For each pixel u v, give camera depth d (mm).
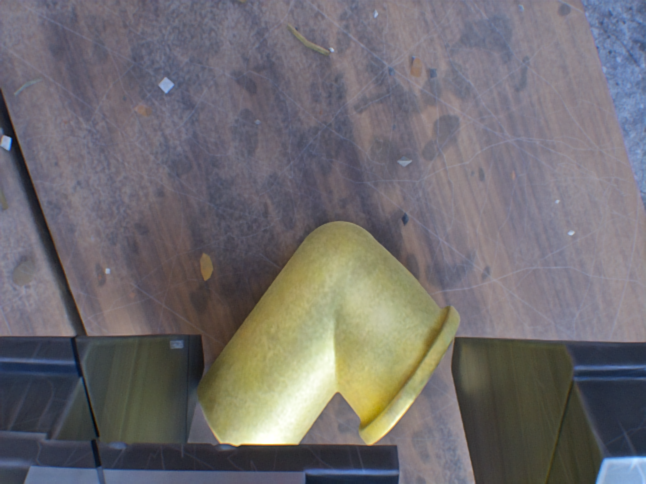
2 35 192
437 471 208
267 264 201
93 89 195
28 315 197
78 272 197
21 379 98
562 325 209
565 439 102
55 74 194
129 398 122
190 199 199
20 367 99
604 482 89
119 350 116
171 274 199
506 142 205
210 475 80
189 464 82
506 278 207
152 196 198
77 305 199
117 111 196
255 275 201
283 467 81
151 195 198
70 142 195
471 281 206
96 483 79
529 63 204
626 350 100
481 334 207
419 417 207
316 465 82
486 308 207
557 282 208
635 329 211
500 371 139
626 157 208
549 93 205
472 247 206
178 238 199
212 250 200
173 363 156
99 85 195
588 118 206
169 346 152
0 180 194
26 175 203
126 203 197
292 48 199
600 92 206
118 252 198
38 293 197
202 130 198
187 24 196
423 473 208
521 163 205
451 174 204
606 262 209
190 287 200
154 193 198
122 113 196
